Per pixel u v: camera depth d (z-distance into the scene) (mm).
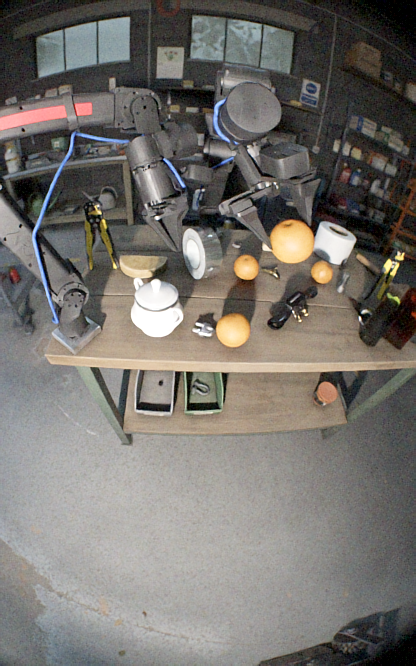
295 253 309
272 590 626
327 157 2141
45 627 435
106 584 650
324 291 646
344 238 691
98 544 774
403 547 605
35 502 859
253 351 495
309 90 1539
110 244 613
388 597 427
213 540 812
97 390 649
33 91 1541
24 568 627
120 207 2428
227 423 950
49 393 1252
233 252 753
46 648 346
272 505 906
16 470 946
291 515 864
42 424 1129
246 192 297
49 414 1170
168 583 676
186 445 1110
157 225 352
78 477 972
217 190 585
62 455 1034
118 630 495
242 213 286
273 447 1098
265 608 567
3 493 853
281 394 1037
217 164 459
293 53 1268
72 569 676
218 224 2704
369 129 1501
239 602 602
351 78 1258
